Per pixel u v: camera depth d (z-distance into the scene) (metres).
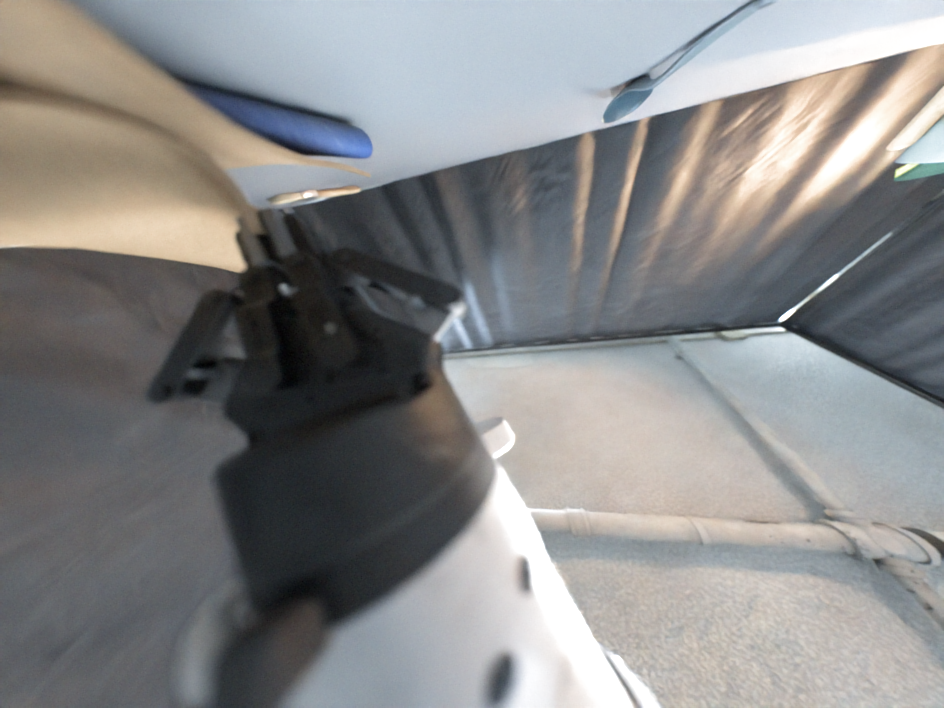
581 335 1.164
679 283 0.873
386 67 0.103
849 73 0.452
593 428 1.061
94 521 0.341
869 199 0.623
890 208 0.640
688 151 0.551
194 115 0.060
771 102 0.482
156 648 0.376
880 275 0.732
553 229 0.723
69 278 0.352
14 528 0.289
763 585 0.615
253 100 0.099
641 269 0.829
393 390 0.073
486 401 1.311
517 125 0.285
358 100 0.128
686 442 0.938
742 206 0.652
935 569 0.585
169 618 0.391
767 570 0.634
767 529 0.638
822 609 0.569
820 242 0.726
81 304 0.355
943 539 0.568
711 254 0.777
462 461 0.062
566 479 0.910
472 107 0.182
